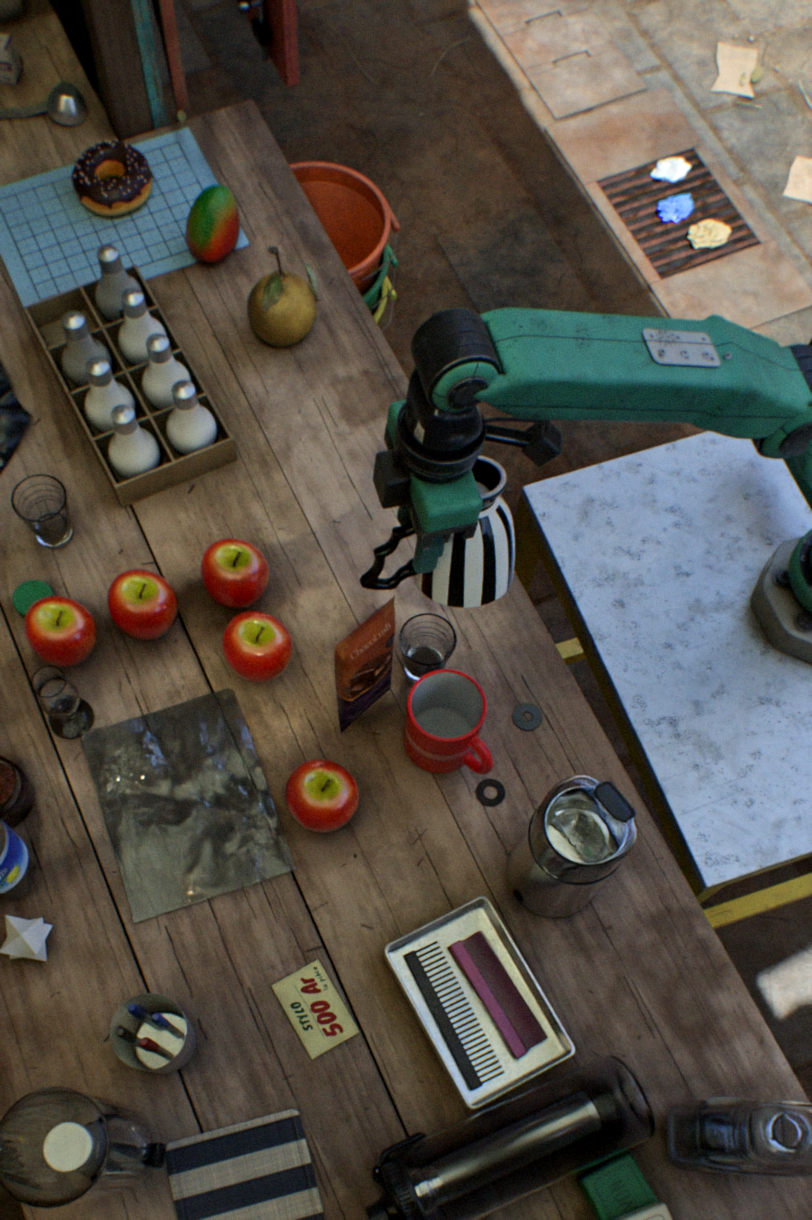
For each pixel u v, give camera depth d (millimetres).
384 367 1320
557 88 2680
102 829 1132
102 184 1354
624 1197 988
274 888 1113
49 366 1319
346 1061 1058
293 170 2044
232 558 1164
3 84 1465
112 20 1296
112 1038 977
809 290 2482
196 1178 1020
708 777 1296
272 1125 1036
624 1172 995
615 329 786
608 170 2595
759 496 1421
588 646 1380
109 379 1203
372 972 1085
